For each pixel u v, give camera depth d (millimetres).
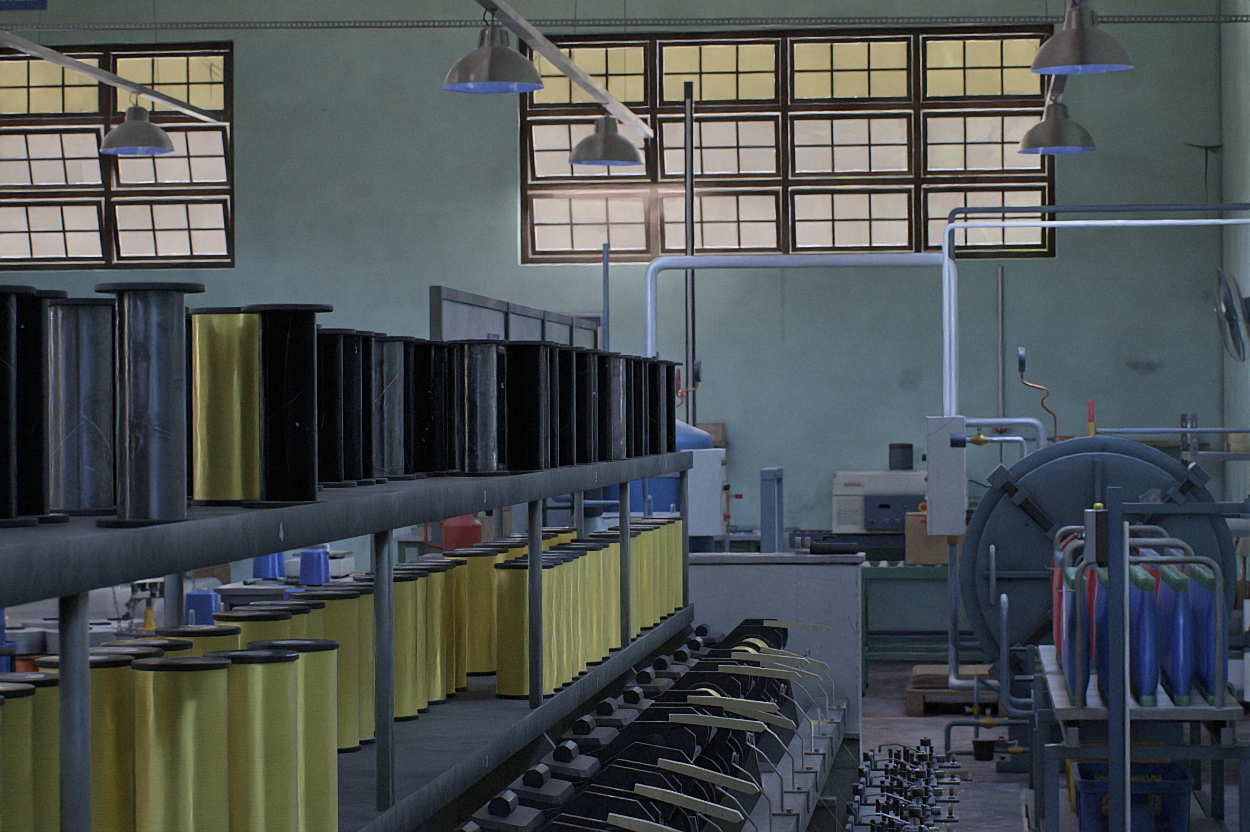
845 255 13934
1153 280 18827
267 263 19458
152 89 17823
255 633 3142
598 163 17193
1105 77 18859
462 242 19315
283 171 19445
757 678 5269
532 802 3568
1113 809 8914
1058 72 12933
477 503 3479
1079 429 18879
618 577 4998
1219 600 8993
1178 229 18809
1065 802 10898
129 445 2287
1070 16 12700
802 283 19072
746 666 4814
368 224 19383
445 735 3698
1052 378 18897
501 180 19286
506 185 19283
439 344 4101
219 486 2810
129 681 2596
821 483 19059
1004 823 11455
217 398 2810
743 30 19178
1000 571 12755
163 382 2288
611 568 4983
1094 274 18867
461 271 19316
